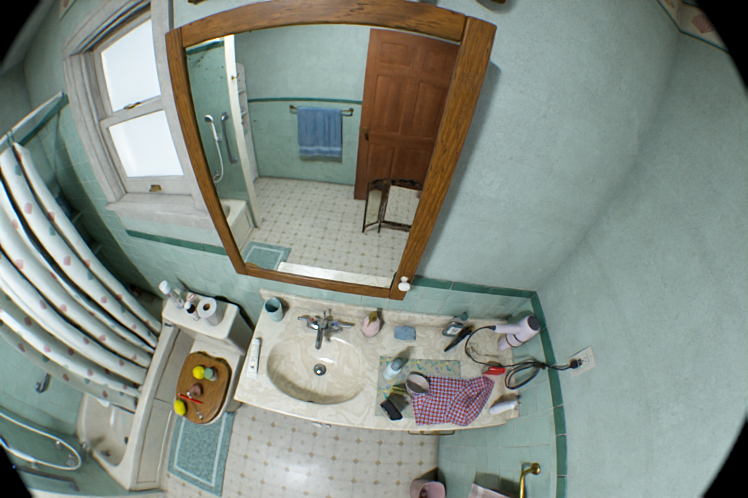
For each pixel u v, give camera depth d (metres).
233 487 0.904
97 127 0.411
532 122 0.377
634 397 0.249
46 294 0.310
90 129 0.382
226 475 0.952
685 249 0.187
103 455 0.461
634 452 0.161
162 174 0.638
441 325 1.031
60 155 0.401
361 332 1.005
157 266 0.995
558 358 0.599
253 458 1.095
